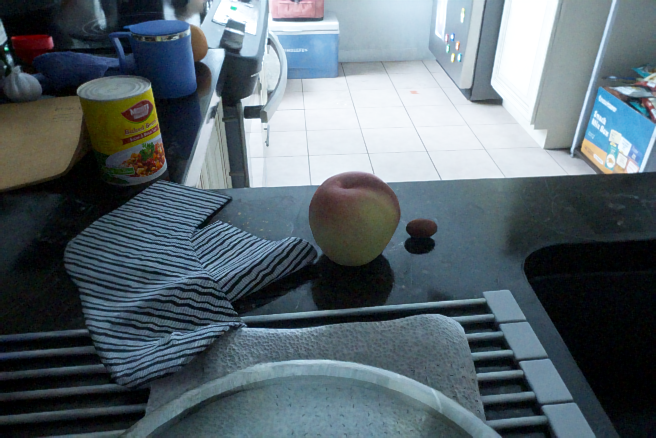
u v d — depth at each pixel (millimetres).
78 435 323
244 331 363
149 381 333
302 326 408
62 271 466
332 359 345
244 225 524
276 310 423
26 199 568
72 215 541
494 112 3100
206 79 887
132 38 768
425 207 550
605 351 577
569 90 2523
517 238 503
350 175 453
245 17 1319
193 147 672
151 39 749
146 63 775
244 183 1224
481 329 404
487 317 406
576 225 521
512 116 3048
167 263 459
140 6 1331
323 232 437
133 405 341
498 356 375
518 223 524
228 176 1146
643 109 2110
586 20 2342
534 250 490
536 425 331
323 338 355
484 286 446
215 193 570
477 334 391
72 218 536
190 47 796
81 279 449
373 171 2511
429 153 2661
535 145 2730
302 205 554
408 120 3010
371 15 3749
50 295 440
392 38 3850
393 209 451
